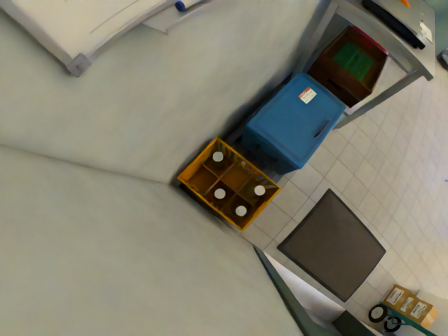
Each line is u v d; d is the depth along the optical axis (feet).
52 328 0.191
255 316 0.899
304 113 2.737
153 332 0.396
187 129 2.060
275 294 1.570
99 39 0.507
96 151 1.070
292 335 0.879
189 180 3.531
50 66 0.441
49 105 0.562
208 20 0.909
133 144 1.397
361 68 3.040
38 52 0.354
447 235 3.738
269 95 4.047
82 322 0.266
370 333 2.337
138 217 1.090
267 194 3.197
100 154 1.127
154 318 0.457
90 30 0.442
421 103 4.378
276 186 2.770
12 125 0.440
